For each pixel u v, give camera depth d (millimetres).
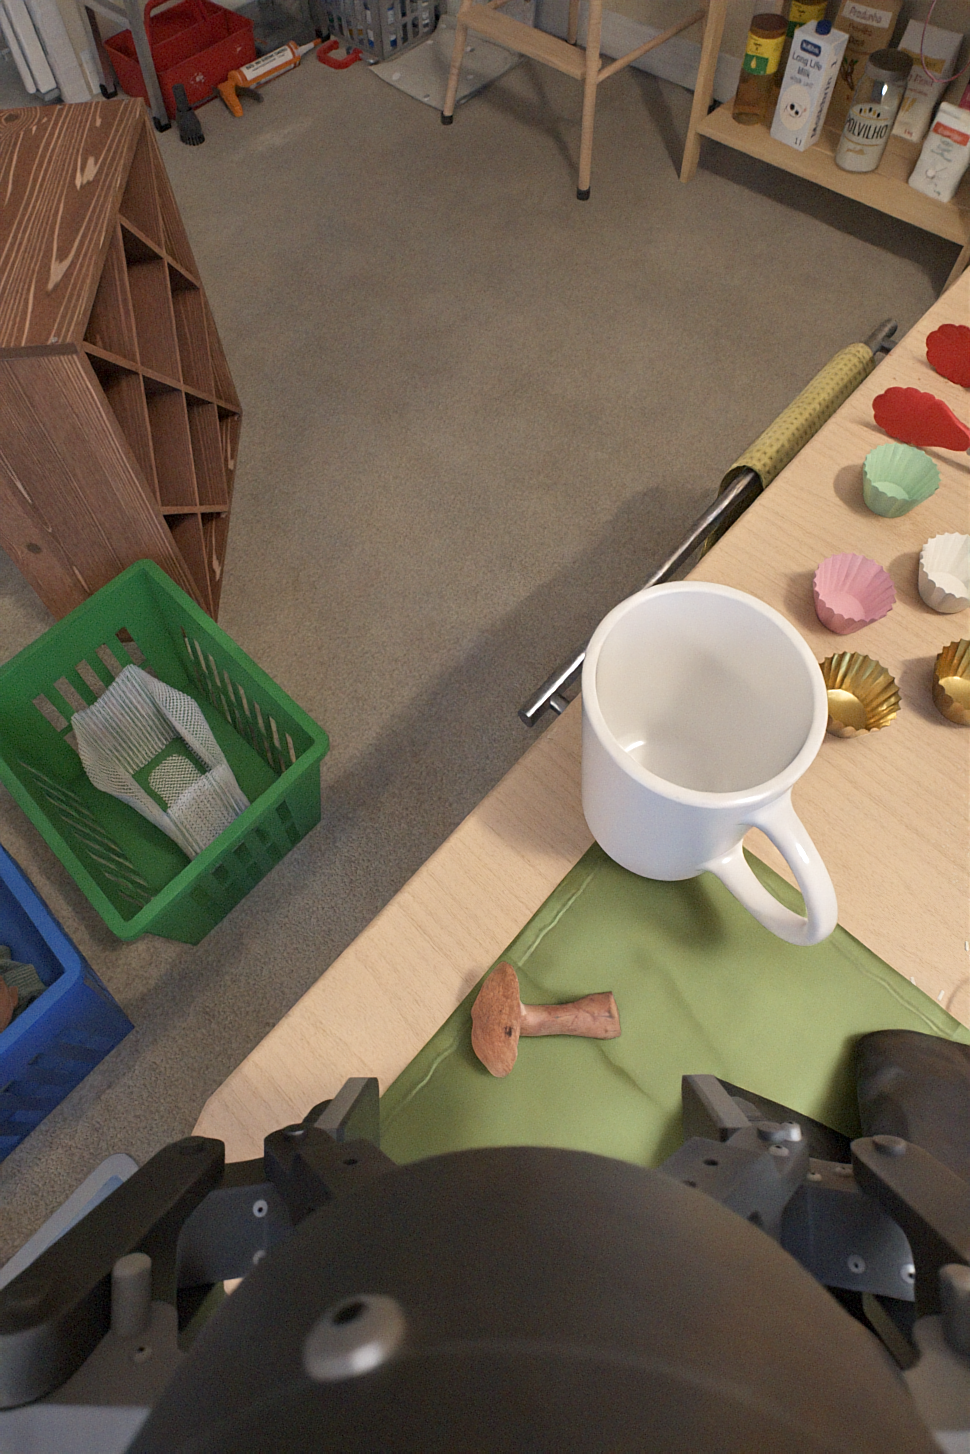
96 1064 1025
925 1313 110
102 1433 89
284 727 1052
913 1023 300
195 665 1214
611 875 334
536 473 1484
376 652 1312
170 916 963
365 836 1161
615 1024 289
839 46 1591
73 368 918
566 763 360
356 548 1419
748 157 1950
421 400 1593
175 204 1262
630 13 2113
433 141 2055
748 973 312
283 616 1356
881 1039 287
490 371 1624
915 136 1713
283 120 2143
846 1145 276
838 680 367
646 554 1381
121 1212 119
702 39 1926
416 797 1187
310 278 1803
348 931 1097
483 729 1235
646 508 1431
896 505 405
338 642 1325
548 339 1663
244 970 1079
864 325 1637
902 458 419
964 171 1584
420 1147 289
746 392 1560
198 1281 135
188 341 1385
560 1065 300
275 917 1111
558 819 347
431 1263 52
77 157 1079
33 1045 854
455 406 1580
